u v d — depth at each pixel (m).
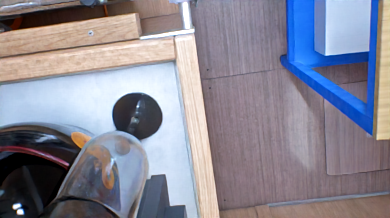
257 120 1.364
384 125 0.602
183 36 0.369
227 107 1.351
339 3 0.992
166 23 0.604
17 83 0.404
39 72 0.379
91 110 0.412
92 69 0.378
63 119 0.416
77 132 0.348
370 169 1.416
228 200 1.472
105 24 0.400
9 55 0.413
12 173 0.414
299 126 1.368
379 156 1.399
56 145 0.311
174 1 0.384
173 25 0.537
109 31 0.402
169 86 0.402
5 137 0.309
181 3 0.386
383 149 1.390
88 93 0.406
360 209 1.369
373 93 0.607
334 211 1.380
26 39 0.407
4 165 0.405
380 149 1.390
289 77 1.312
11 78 0.382
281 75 1.310
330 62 1.144
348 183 1.437
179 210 0.125
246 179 1.441
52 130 0.328
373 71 0.599
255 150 1.402
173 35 0.392
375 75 0.590
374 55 0.590
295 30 1.115
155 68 0.396
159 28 0.520
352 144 1.386
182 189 0.441
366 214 1.336
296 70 1.075
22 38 0.407
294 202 1.464
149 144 0.424
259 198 1.466
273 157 1.410
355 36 1.018
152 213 0.111
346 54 1.134
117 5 0.889
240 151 1.405
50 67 0.377
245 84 1.323
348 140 1.382
